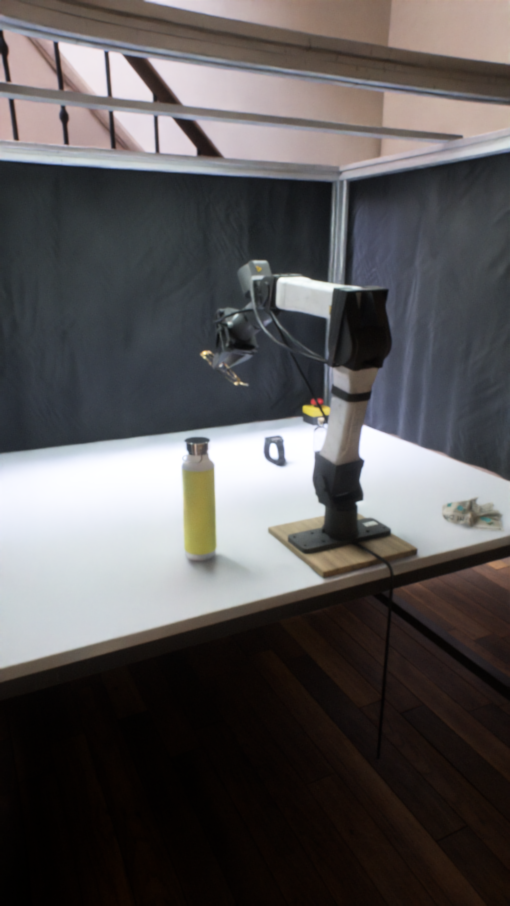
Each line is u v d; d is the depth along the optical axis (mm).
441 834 1414
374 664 1995
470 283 1563
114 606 978
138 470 1599
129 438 1882
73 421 1802
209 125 2644
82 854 1367
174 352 1876
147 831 1418
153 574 1075
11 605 981
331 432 1117
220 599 997
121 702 1823
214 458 1696
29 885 1311
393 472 1587
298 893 1285
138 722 1746
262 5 2605
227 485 1495
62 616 951
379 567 1101
